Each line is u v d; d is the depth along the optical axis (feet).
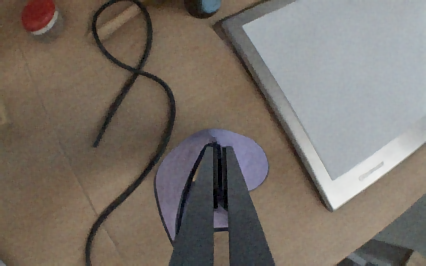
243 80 1.723
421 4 1.758
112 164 1.650
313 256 1.617
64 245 1.587
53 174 1.633
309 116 1.635
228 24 1.689
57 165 1.640
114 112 1.667
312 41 1.688
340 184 1.600
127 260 1.590
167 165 0.986
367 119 1.643
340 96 1.654
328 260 1.616
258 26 1.689
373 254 1.927
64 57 1.715
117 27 1.692
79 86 1.696
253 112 1.703
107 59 1.719
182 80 1.714
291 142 1.655
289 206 1.648
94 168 1.644
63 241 1.590
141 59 1.723
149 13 1.759
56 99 1.684
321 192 1.603
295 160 1.678
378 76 1.676
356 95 1.658
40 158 1.641
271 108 1.709
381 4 1.739
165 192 0.949
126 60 1.721
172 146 1.670
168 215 0.919
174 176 0.870
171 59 1.727
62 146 1.655
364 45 1.697
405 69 1.689
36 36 1.623
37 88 1.689
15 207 1.601
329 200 1.589
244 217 0.468
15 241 1.576
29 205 1.607
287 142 1.689
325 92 1.654
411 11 1.745
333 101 1.649
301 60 1.672
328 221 1.642
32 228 1.591
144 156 1.660
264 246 0.423
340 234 1.635
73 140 1.659
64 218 1.606
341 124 1.635
